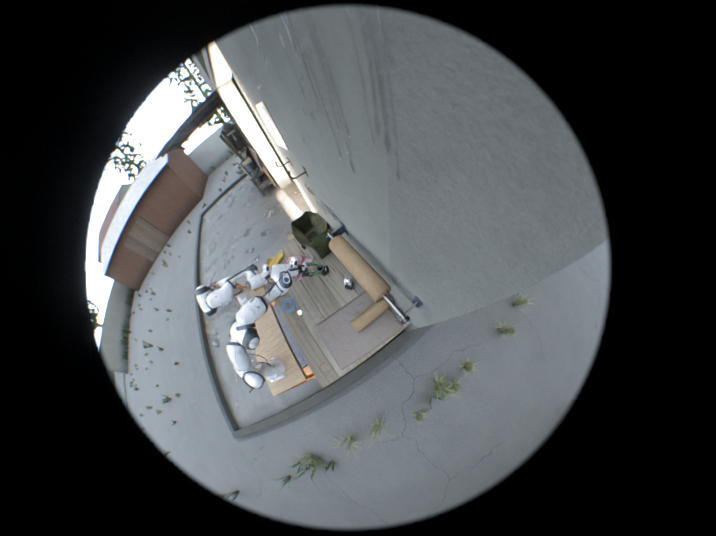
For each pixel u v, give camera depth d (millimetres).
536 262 112
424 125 135
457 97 80
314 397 1421
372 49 82
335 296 1143
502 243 149
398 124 162
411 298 662
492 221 147
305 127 363
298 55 137
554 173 52
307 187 914
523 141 62
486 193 132
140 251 4156
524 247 121
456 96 80
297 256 1361
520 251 128
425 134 145
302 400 1512
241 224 3244
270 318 1272
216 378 1784
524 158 71
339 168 406
